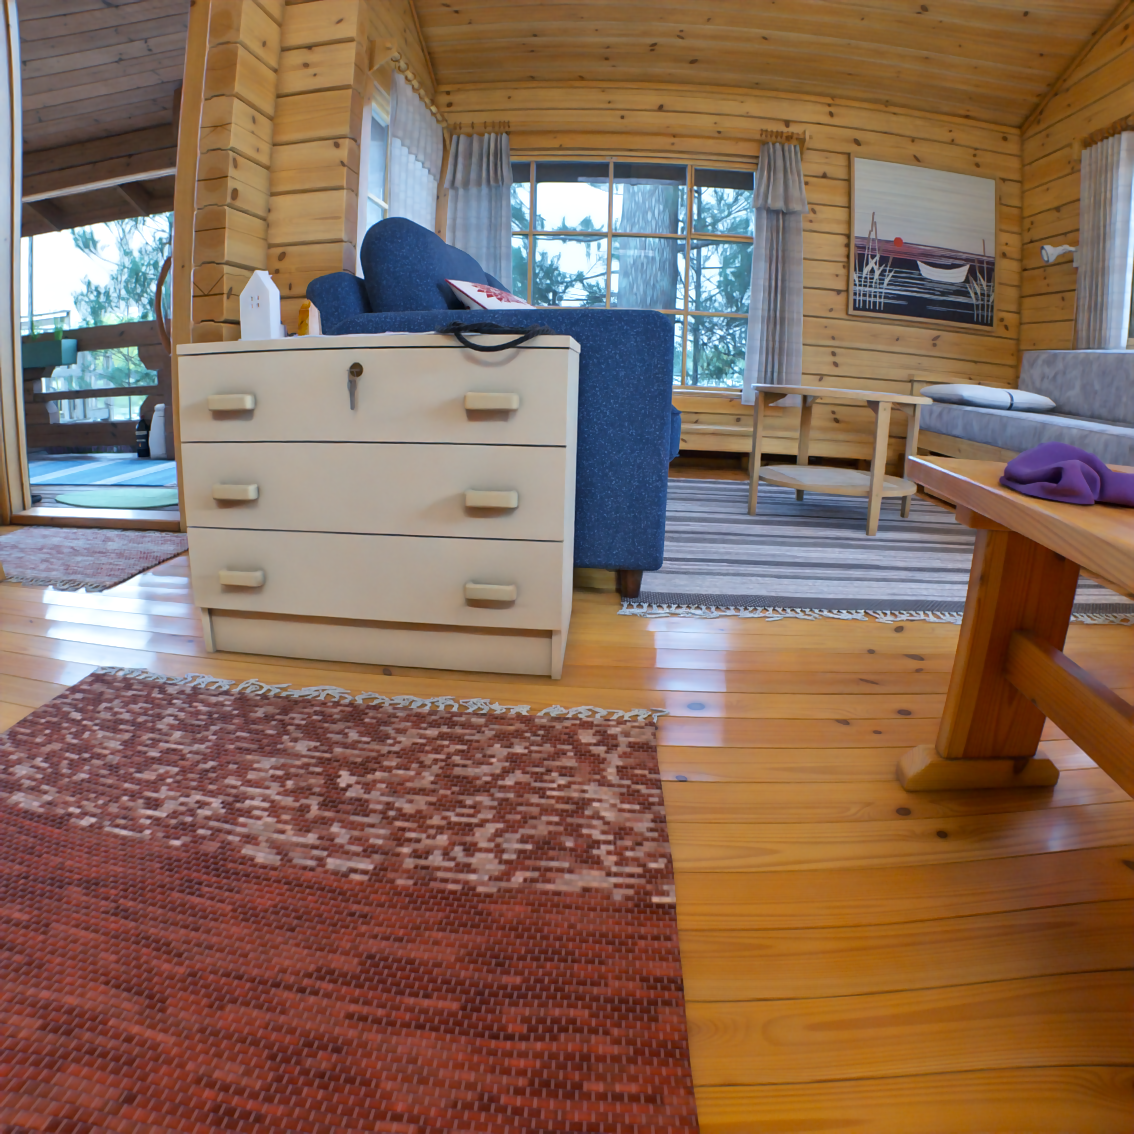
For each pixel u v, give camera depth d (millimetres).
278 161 1926
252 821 775
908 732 1032
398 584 1191
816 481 2509
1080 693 641
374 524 1169
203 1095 413
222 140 1678
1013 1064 445
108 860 662
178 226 1972
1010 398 2871
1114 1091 418
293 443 1147
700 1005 546
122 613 1447
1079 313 3012
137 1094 405
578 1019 526
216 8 1583
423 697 1147
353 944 599
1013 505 625
